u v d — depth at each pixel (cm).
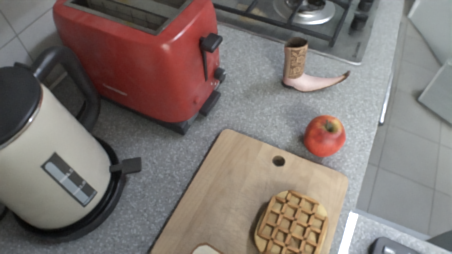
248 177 45.8
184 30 39.5
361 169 48.1
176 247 40.1
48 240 41.0
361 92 57.4
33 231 40.7
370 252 40.6
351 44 64.5
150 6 42.2
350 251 40.9
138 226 43.4
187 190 44.8
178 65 40.6
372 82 58.9
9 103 28.3
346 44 64.5
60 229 40.5
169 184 47.1
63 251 41.3
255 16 67.1
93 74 49.2
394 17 71.4
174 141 51.7
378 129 160.8
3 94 28.9
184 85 44.0
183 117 49.5
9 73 30.9
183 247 40.1
